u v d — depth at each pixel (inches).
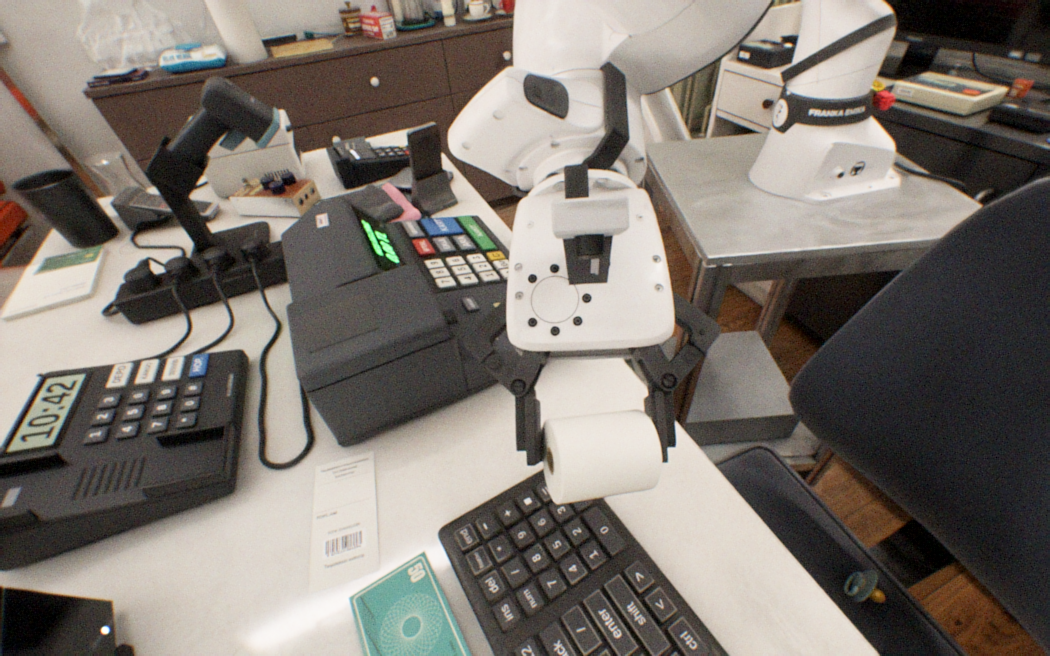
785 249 24.50
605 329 10.28
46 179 30.02
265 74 60.59
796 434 43.02
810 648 12.19
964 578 38.72
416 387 17.27
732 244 25.18
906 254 25.07
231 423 17.42
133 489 15.52
